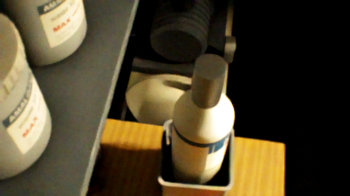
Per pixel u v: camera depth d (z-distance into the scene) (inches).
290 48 85.08
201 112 25.28
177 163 30.95
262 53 88.40
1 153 16.32
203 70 22.71
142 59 48.57
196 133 25.90
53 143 19.16
